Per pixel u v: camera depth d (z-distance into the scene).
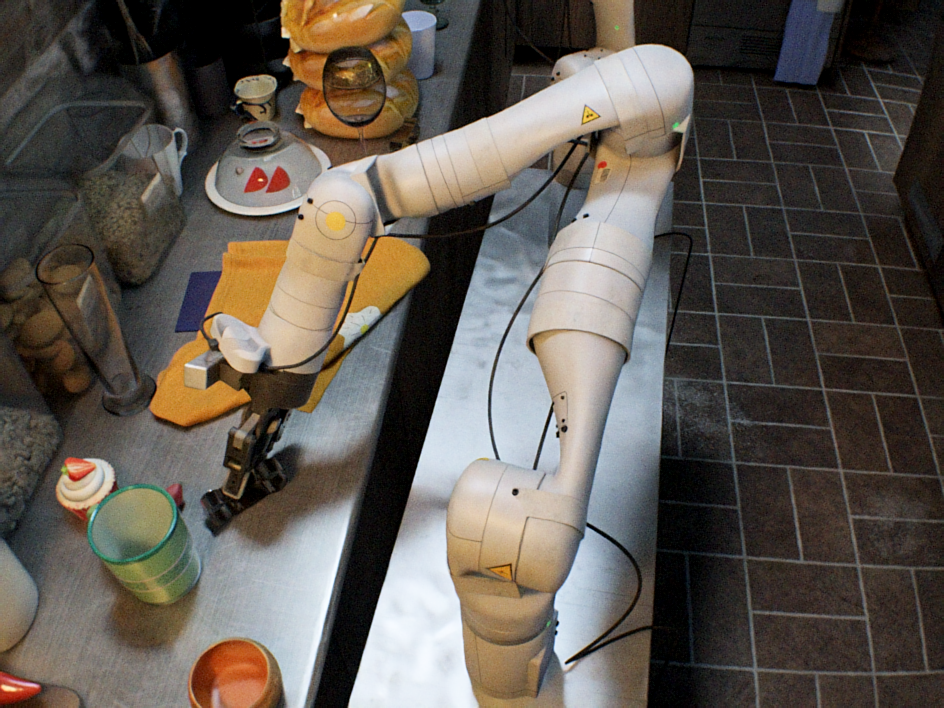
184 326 1.111
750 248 2.565
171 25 1.615
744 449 2.054
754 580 1.816
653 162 0.786
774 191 2.760
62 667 0.794
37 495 0.935
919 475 1.987
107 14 1.252
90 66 1.328
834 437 2.072
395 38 1.337
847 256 2.534
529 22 3.186
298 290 0.790
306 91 1.402
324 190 0.743
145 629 0.825
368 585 1.117
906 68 3.373
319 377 1.045
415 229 1.244
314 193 0.747
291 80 1.550
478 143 0.751
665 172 0.785
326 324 0.817
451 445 1.064
